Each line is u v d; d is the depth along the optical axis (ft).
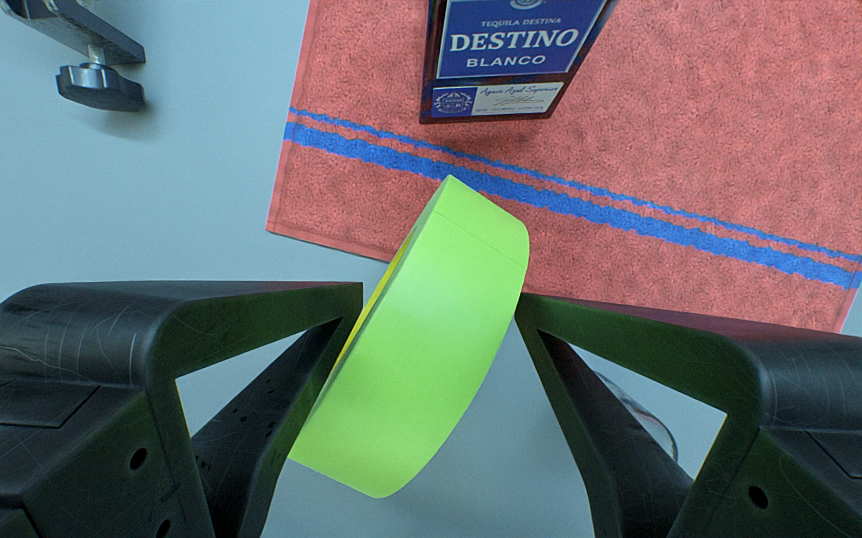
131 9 0.671
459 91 0.534
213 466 0.204
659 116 0.675
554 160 0.686
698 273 0.711
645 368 0.179
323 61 0.667
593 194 0.693
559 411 0.272
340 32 0.661
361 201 0.698
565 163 0.687
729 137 0.678
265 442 0.214
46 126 0.699
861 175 0.685
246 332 0.176
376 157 0.688
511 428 0.769
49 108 0.695
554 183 0.691
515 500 0.790
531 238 0.705
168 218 0.719
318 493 0.792
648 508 0.202
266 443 0.213
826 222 0.696
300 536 0.805
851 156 0.681
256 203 0.714
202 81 0.686
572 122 0.677
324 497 0.793
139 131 0.699
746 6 0.650
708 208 0.695
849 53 0.658
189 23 0.674
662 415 0.763
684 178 0.688
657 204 0.695
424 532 0.802
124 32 0.676
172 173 0.708
